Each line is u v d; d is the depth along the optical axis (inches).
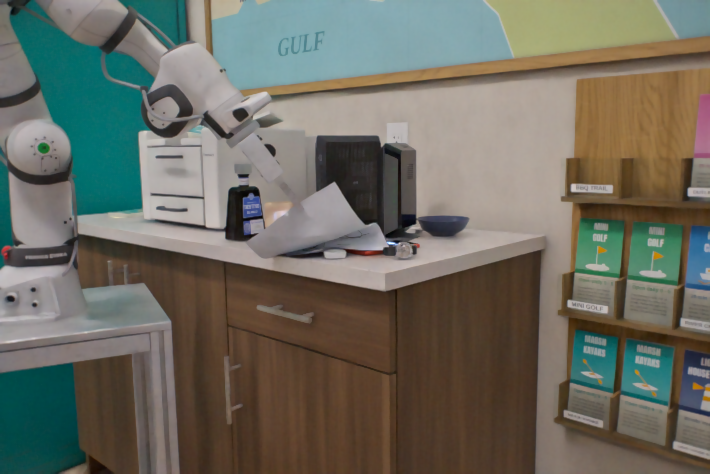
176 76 44.30
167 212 71.72
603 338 56.35
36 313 48.81
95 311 51.26
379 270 43.91
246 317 56.46
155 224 72.64
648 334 54.18
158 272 66.21
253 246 48.52
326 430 50.75
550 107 58.60
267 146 46.03
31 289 48.10
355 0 72.67
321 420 51.03
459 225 58.76
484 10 61.60
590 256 56.19
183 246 60.26
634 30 52.40
